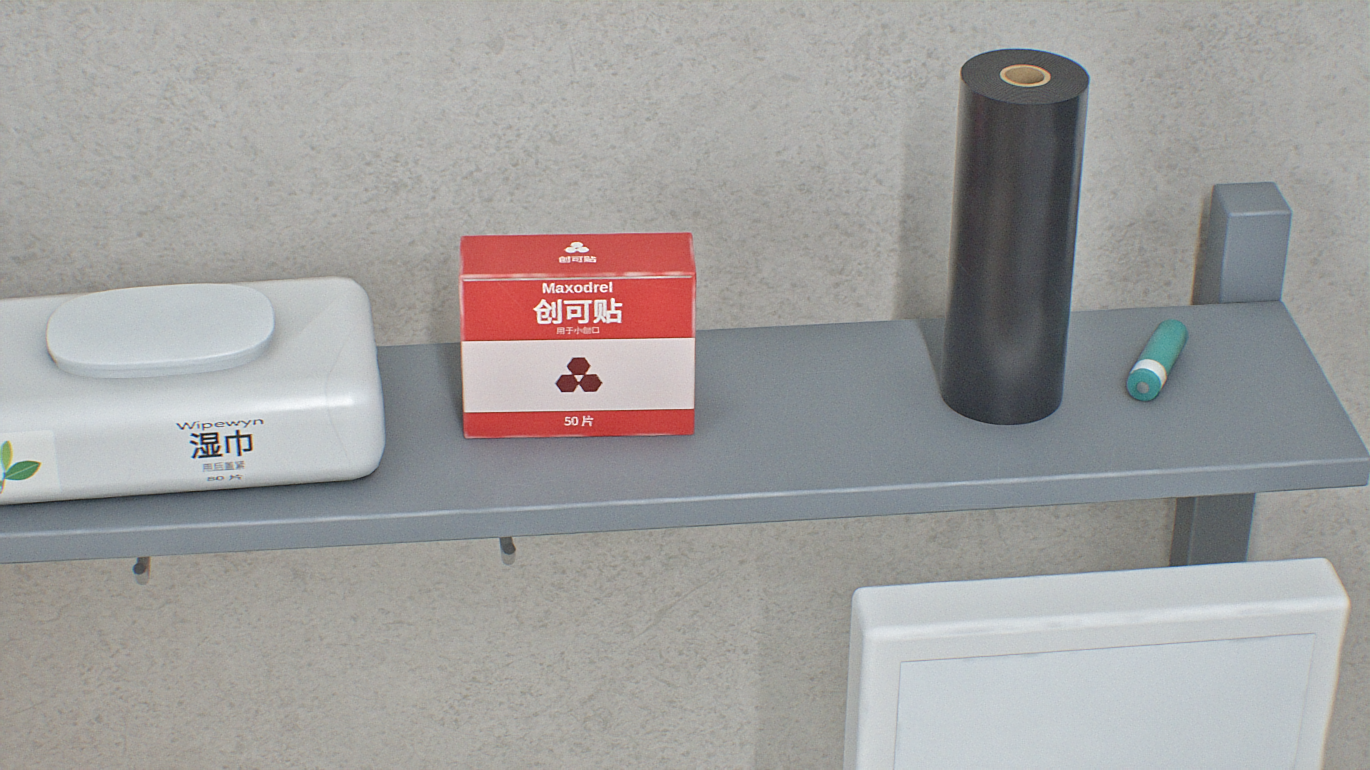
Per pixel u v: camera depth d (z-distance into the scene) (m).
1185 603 1.176
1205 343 1.301
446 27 1.273
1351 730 1.539
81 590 1.404
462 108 1.294
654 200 1.329
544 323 1.203
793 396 1.261
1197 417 1.249
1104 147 1.340
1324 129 1.347
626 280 1.194
